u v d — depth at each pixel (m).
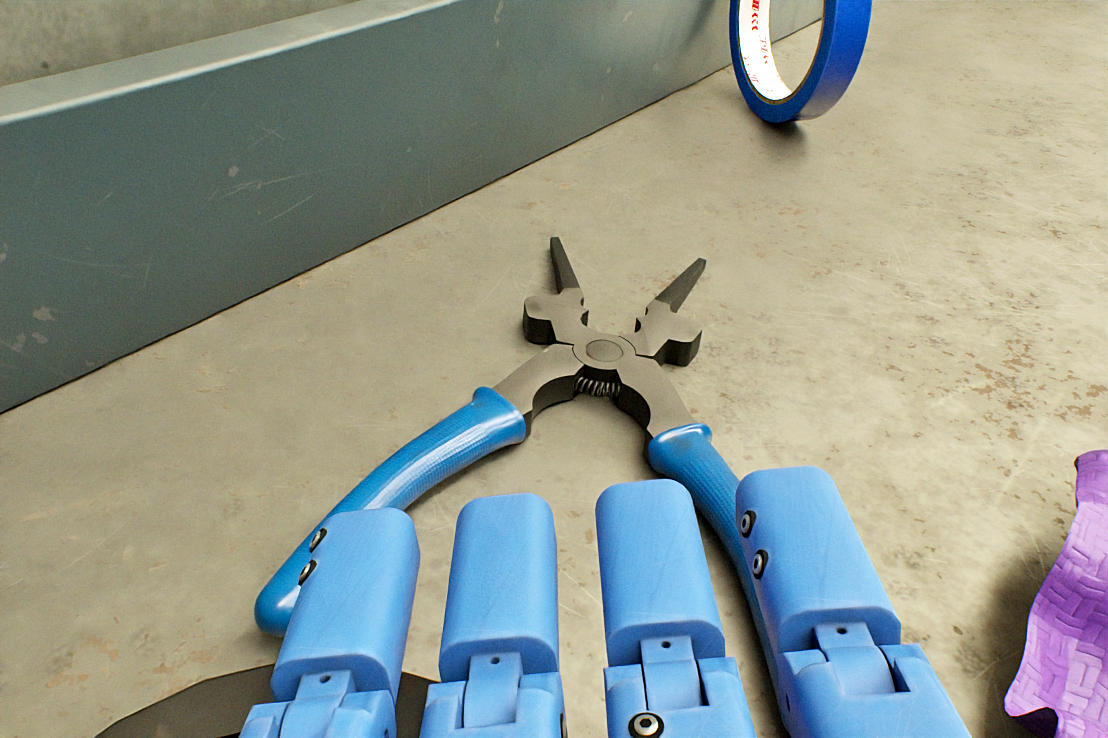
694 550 0.122
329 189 0.340
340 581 0.124
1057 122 0.503
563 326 0.315
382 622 0.118
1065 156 0.470
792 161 0.450
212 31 0.317
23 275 0.267
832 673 0.101
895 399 0.313
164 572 0.239
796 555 0.118
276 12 0.333
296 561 0.225
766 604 0.118
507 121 0.404
